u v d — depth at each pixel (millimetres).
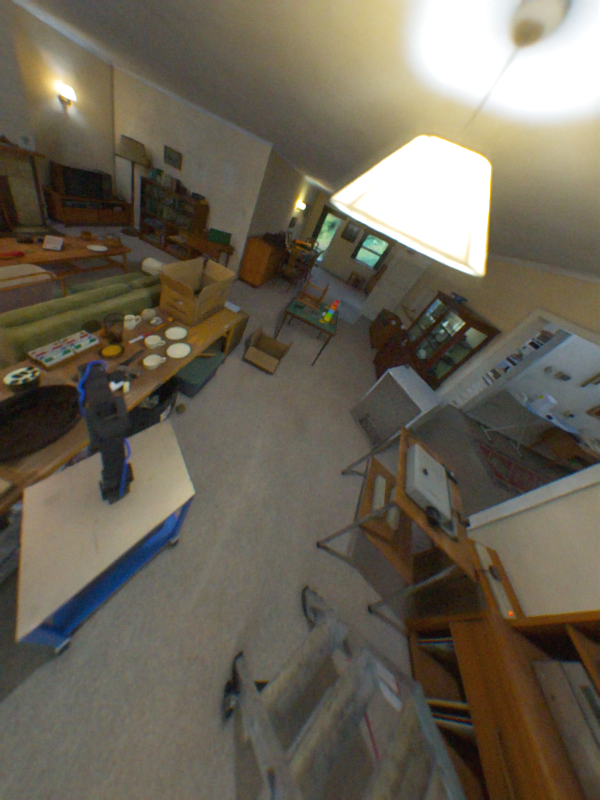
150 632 873
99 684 757
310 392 2354
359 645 799
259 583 1098
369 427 2158
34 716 682
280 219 4516
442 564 1262
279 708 733
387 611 1211
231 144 2927
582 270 1539
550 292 1731
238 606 1014
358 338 4018
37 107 2472
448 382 2267
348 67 719
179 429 1519
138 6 1034
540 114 539
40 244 1940
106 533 632
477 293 2529
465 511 1951
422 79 615
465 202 373
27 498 624
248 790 721
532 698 739
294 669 805
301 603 1103
